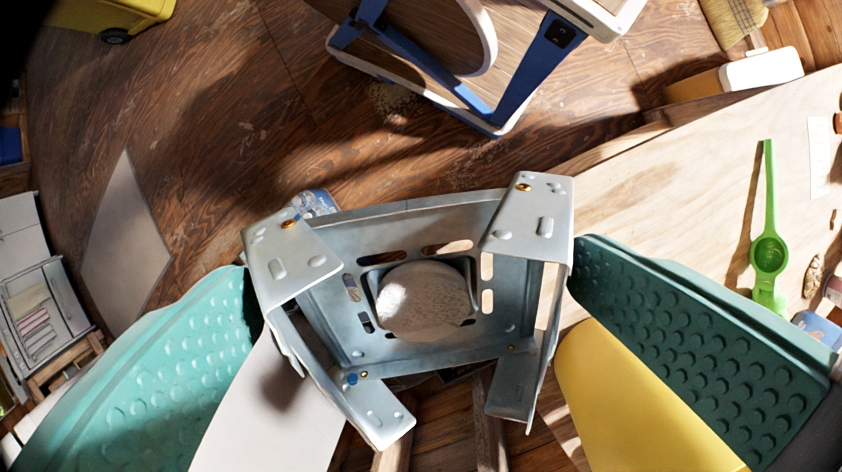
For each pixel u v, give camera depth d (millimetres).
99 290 891
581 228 268
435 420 1100
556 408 350
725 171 256
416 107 885
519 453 786
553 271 281
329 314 96
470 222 87
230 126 797
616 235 273
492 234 59
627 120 951
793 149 248
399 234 83
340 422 985
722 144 244
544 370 75
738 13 609
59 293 620
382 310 92
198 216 900
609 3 162
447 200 75
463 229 88
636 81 892
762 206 275
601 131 963
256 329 59
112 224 787
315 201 851
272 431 675
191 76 663
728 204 271
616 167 249
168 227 885
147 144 714
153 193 809
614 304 65
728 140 243
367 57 679
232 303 50
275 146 864
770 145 232
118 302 950
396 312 94
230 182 879
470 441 918
